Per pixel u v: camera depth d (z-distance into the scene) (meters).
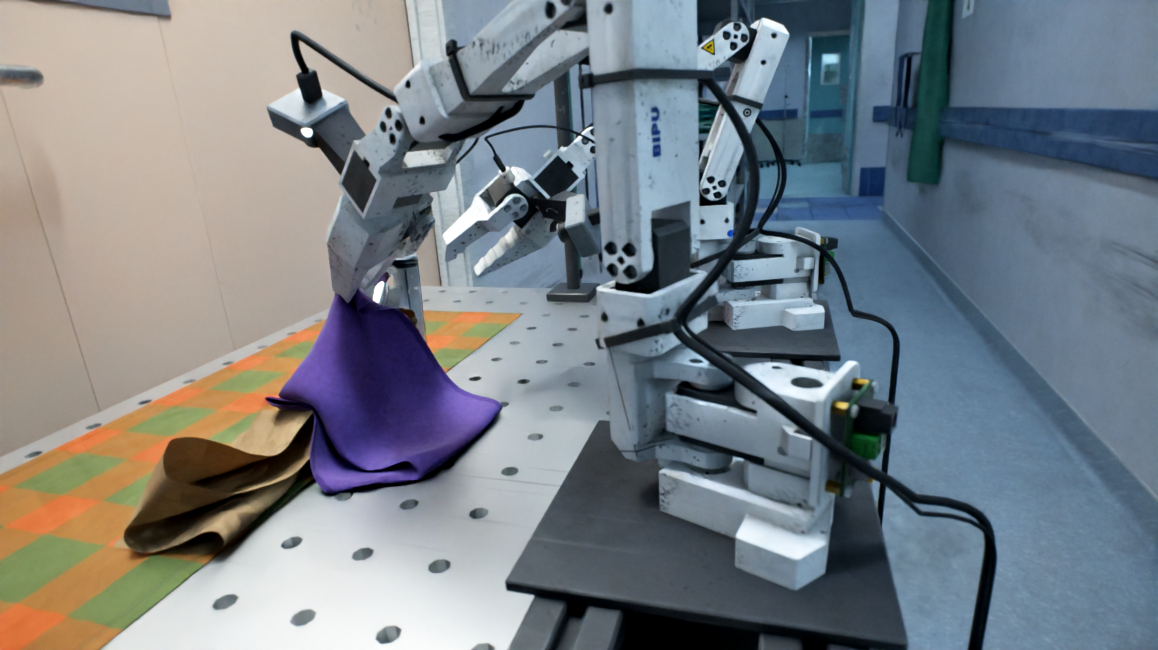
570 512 0.325
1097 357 1.727
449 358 0.685
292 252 1.007
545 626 0.260
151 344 0.783
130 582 0.362
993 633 1.229
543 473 0.452
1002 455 1.835
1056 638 1.207
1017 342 2.315
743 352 0.527
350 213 0.398
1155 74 1.493
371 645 0.309
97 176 0.712
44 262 0.663
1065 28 1.992
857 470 0.262
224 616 0.333
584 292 0.866
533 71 0.334
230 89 0.881
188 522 0.407
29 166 0.646
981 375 2.367
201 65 0.835
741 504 0.290
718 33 0.502
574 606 0.280
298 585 0.354
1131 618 1.240
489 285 1.564
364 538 0.391
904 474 1.774
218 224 0.871
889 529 1.550
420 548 0.379
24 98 0.639
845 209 6.223
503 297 0.914
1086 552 1.427
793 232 5.249
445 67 0.328
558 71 0.337
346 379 0.462
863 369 2.487
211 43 0.849
